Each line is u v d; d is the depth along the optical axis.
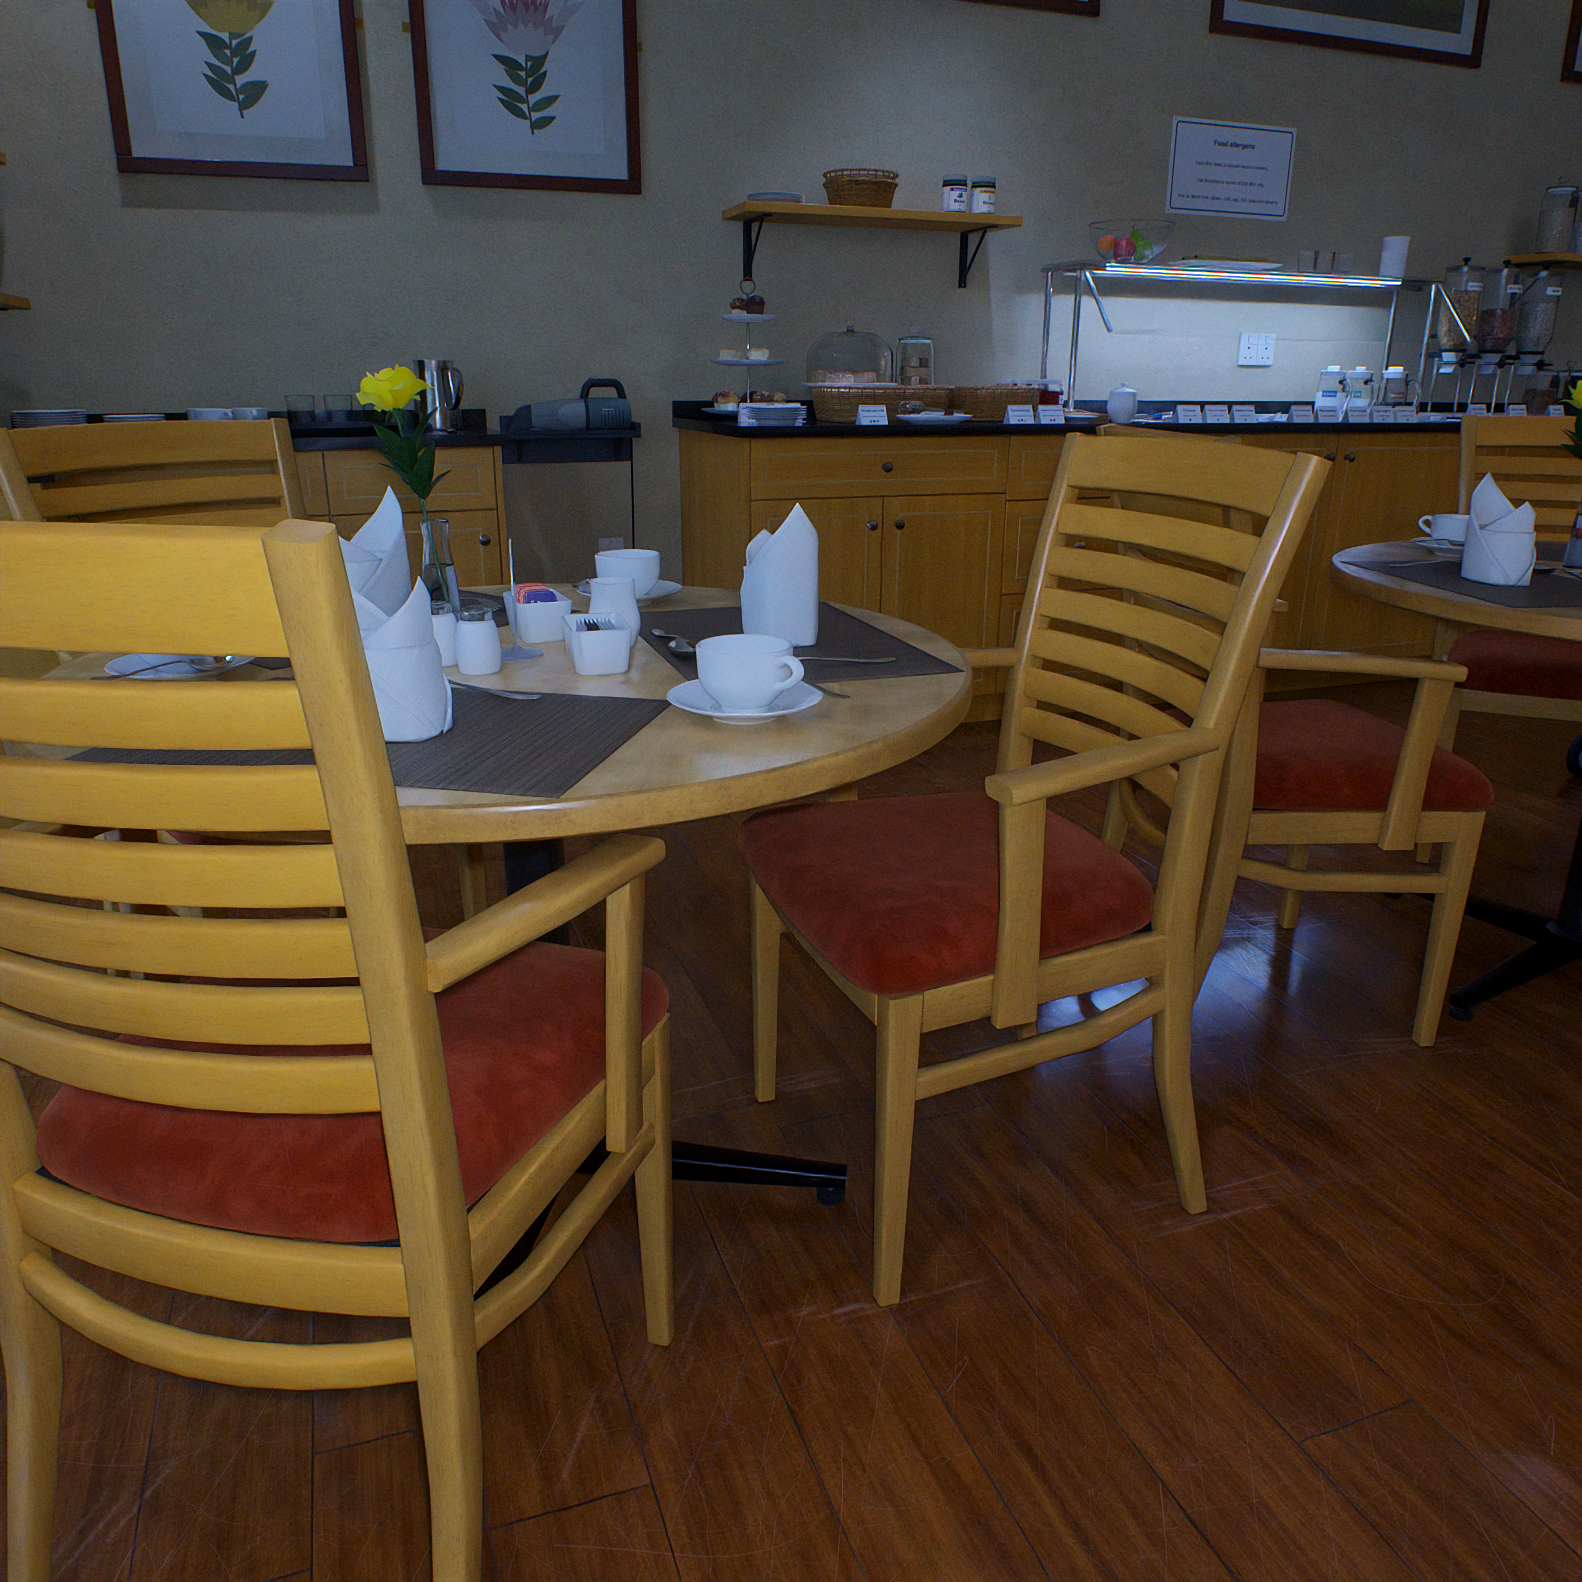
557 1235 1.063
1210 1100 1.816
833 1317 1.394
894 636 1.509
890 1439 1.232
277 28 3.099
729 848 2.772
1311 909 2.468
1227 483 1.402
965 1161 1.674
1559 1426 1.241
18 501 1.774
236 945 0.774
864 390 3.551
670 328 3.686
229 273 3.243
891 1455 1.213
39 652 2.436
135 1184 0.924
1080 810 3.025
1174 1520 1.142
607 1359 1.331
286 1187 0.900
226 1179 0.908
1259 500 1.328
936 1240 1.520
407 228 3.357
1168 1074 1.477
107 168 3.075
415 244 3.377
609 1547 1.114
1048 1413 1.263
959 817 1.589
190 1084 0.831
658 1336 1.345
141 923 0.775
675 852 2.748
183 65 3.055
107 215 3.107
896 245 3.845
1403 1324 1.381
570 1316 1.392
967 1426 1.247
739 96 3.547
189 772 0.712
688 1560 1.102
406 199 3.334
